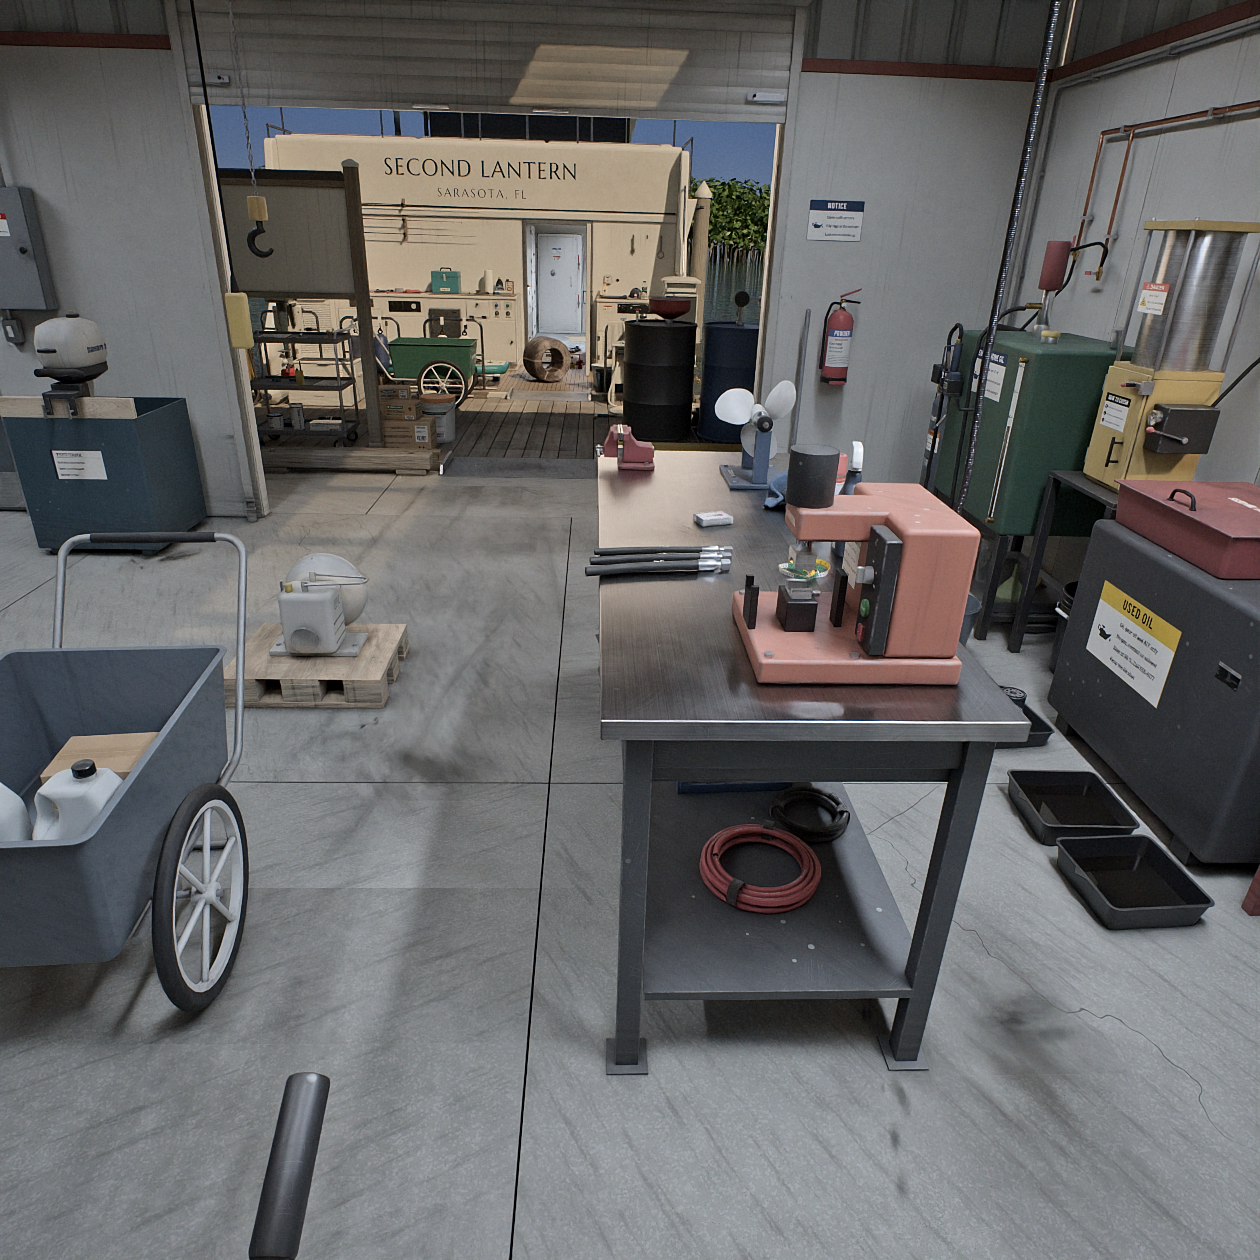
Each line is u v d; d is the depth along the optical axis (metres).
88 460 4.369
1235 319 3.127
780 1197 1.612
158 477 4.544
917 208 4.658
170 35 4.135
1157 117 3.568
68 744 2.157
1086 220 4.089
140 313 4.746
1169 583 2.566
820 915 1.980
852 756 1.552
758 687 1.566
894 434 5.184
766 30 4.232
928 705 1.521
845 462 2.390
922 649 1.565
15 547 4.679
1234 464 3.129
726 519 2.442
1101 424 3.259
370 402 6.560
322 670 3.222
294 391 8.479
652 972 1.814
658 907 1.990
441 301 10.671
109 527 4.523
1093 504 3.658
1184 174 3.402
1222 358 3.192
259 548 4.765
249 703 3.192
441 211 10.705
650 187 10.709
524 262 11.006
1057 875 2.463
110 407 4.262
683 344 6.559
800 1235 1.550
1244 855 2.408
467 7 4.148
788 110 4.364
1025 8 4.341
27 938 1.643
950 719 1.479
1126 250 3.778
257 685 3.175
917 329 4.928
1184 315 2.919
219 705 2.243
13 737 2.172
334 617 3.260
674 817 2.300
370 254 10.912
